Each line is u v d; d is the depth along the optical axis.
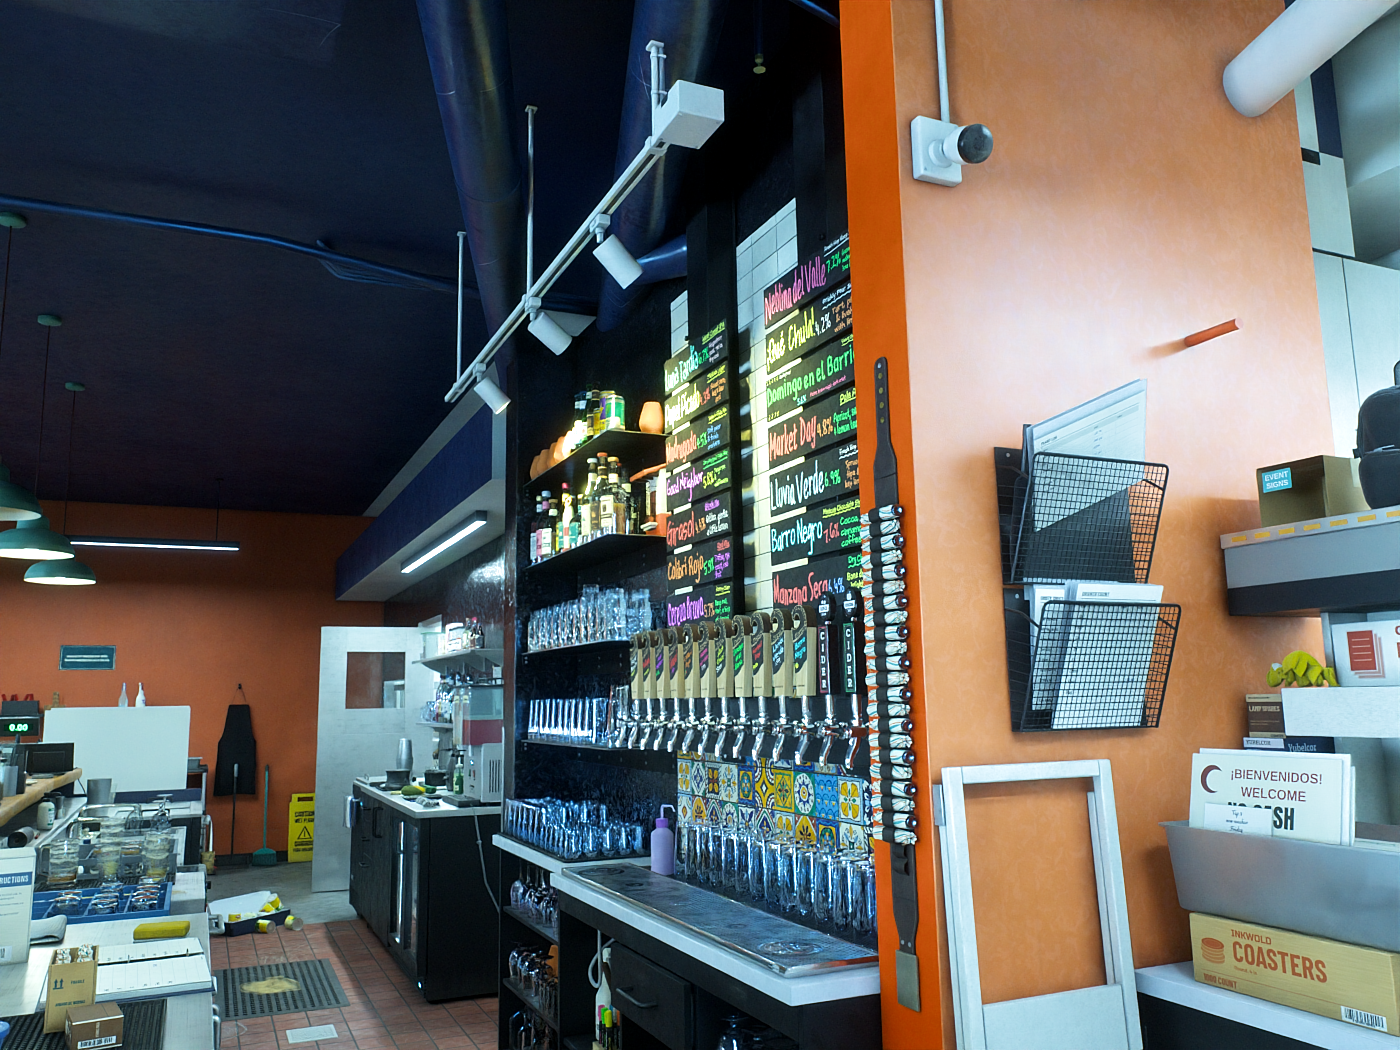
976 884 1.949
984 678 2.025
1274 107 2.642
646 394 3.999
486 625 6.909
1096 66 2.403
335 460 8.382
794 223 3.013
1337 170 3.022
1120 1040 1.947
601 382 4.472
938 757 1.956
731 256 3.354
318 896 8.240
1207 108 2.538
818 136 2.727
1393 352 3.001
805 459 2.705
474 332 5.535
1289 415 2.493
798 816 2.833
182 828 6.109
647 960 2.644
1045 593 2.073
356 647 8.783
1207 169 2.505
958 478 2.071
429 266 4.689
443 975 5.265
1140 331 2.334
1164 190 2.434
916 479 2.030
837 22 2.600
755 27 2.836
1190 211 2.459
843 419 2.521
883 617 2.038
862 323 2.220
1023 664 2.061
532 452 4.633
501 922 4.265
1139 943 2.081
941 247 2.140
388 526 7.768
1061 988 1.990
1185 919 2.137
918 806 1.967
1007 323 2.181
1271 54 2.412
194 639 10.092
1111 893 2.010
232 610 10.263
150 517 10.095
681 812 3.507
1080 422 2.048
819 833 2.732
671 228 3.857
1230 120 2.566
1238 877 1.888
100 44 3.082
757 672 2.627
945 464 2.063
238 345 5.673
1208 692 2.256
